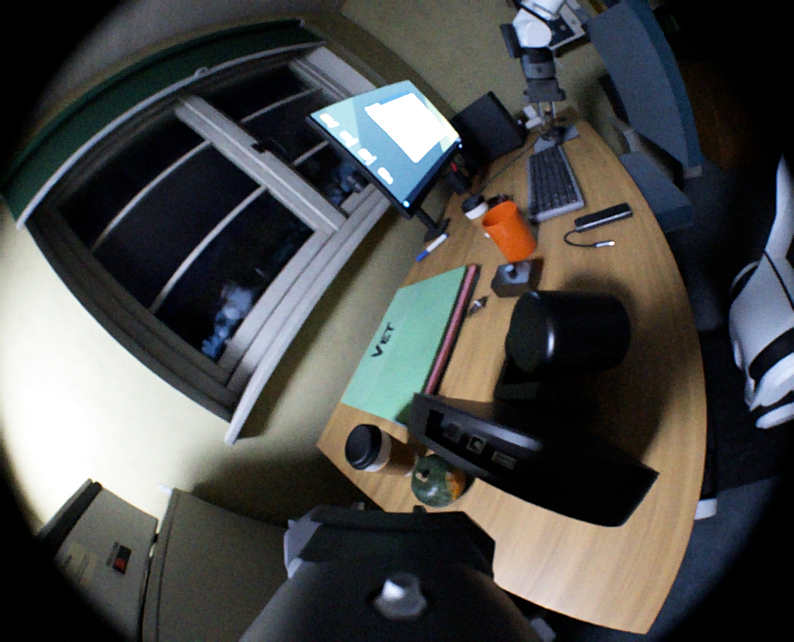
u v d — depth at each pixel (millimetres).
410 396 379
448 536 87
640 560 62
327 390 675
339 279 739
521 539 158
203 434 448
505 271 392
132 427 329
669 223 326
